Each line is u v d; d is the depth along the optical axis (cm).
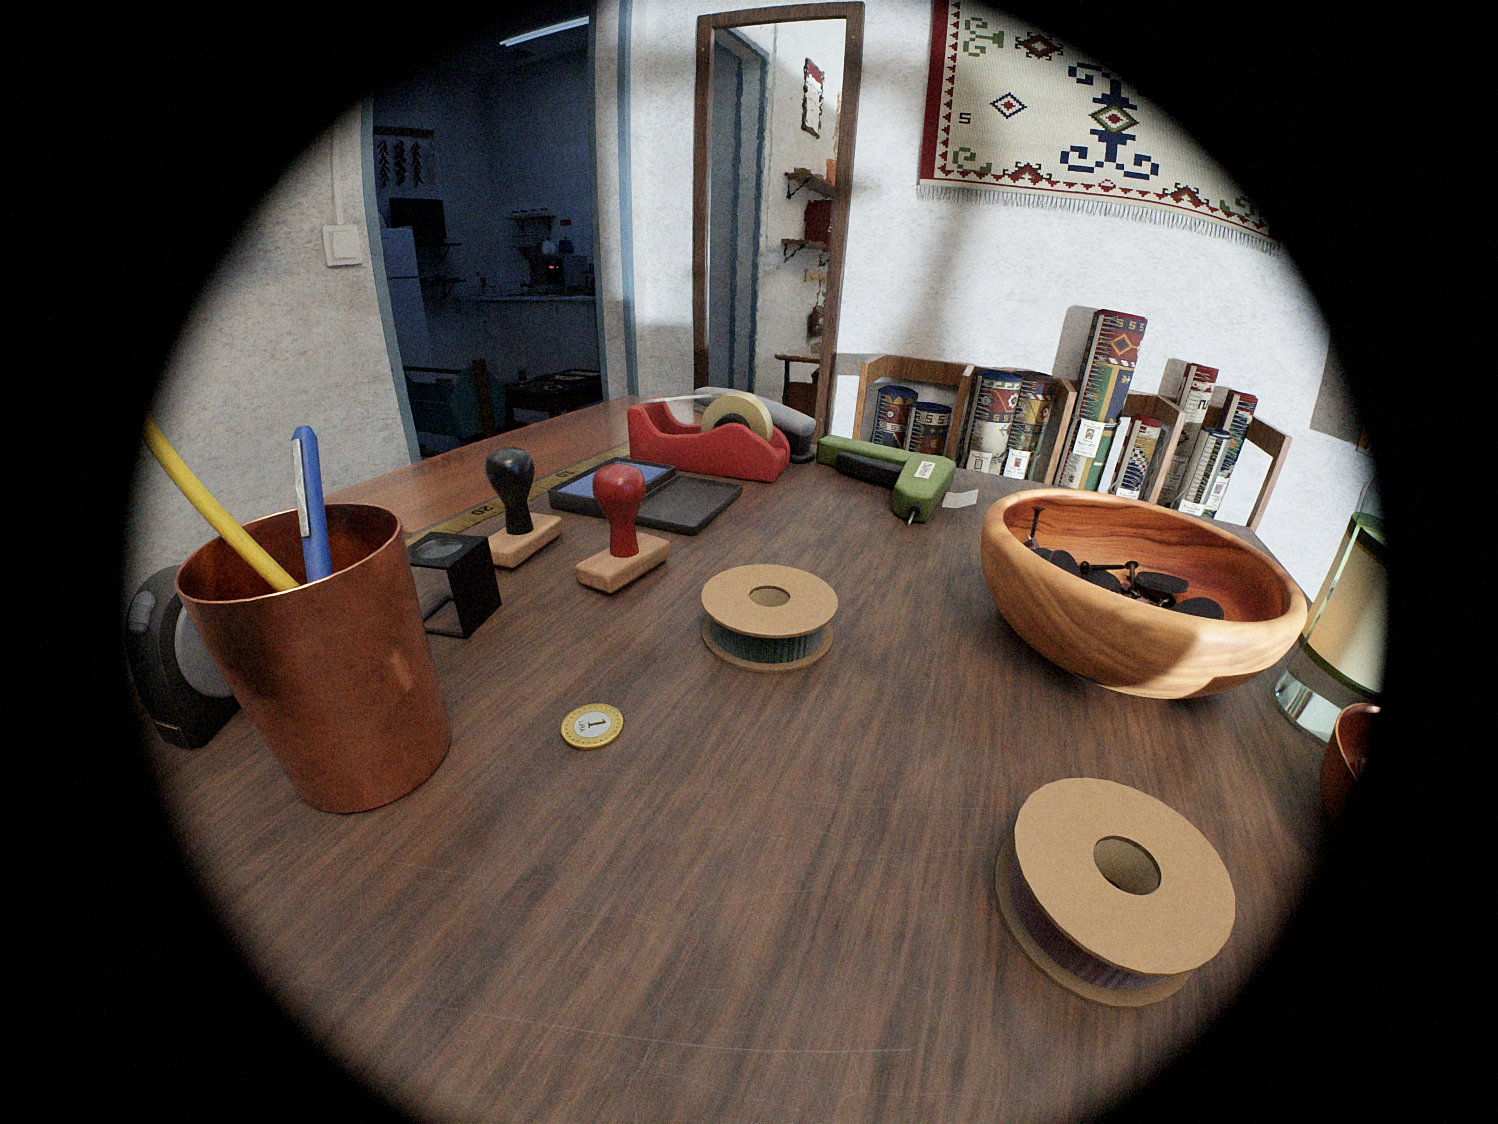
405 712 18.4
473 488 88.1
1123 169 127.3
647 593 32.9
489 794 19.9
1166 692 23.5
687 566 36.1
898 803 20.5
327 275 98.5
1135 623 21.7
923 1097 12.2
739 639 26.9
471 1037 12.9
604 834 18.8
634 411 51.0
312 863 16.6
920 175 148.5
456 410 274.9
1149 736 23.8
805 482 51.5
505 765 21.1
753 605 27.8
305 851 17.0
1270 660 21.5
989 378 147.2
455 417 275.5
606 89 159.5
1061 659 25.9
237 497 94.3
